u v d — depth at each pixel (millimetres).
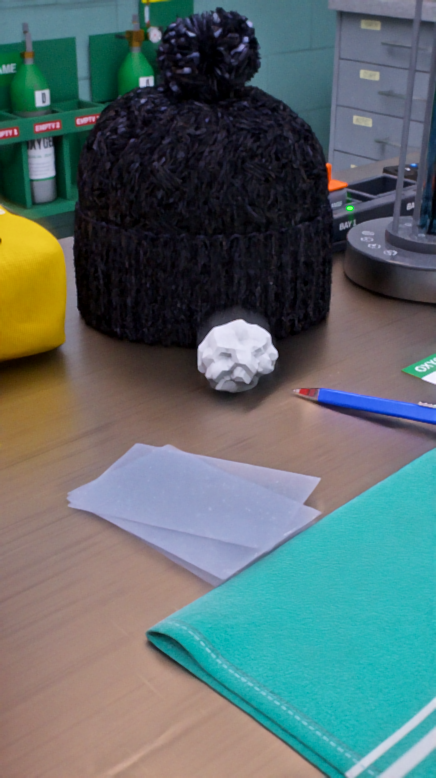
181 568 549
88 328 847
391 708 453
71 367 778
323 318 864
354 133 3144
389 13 2862
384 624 505
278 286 803
